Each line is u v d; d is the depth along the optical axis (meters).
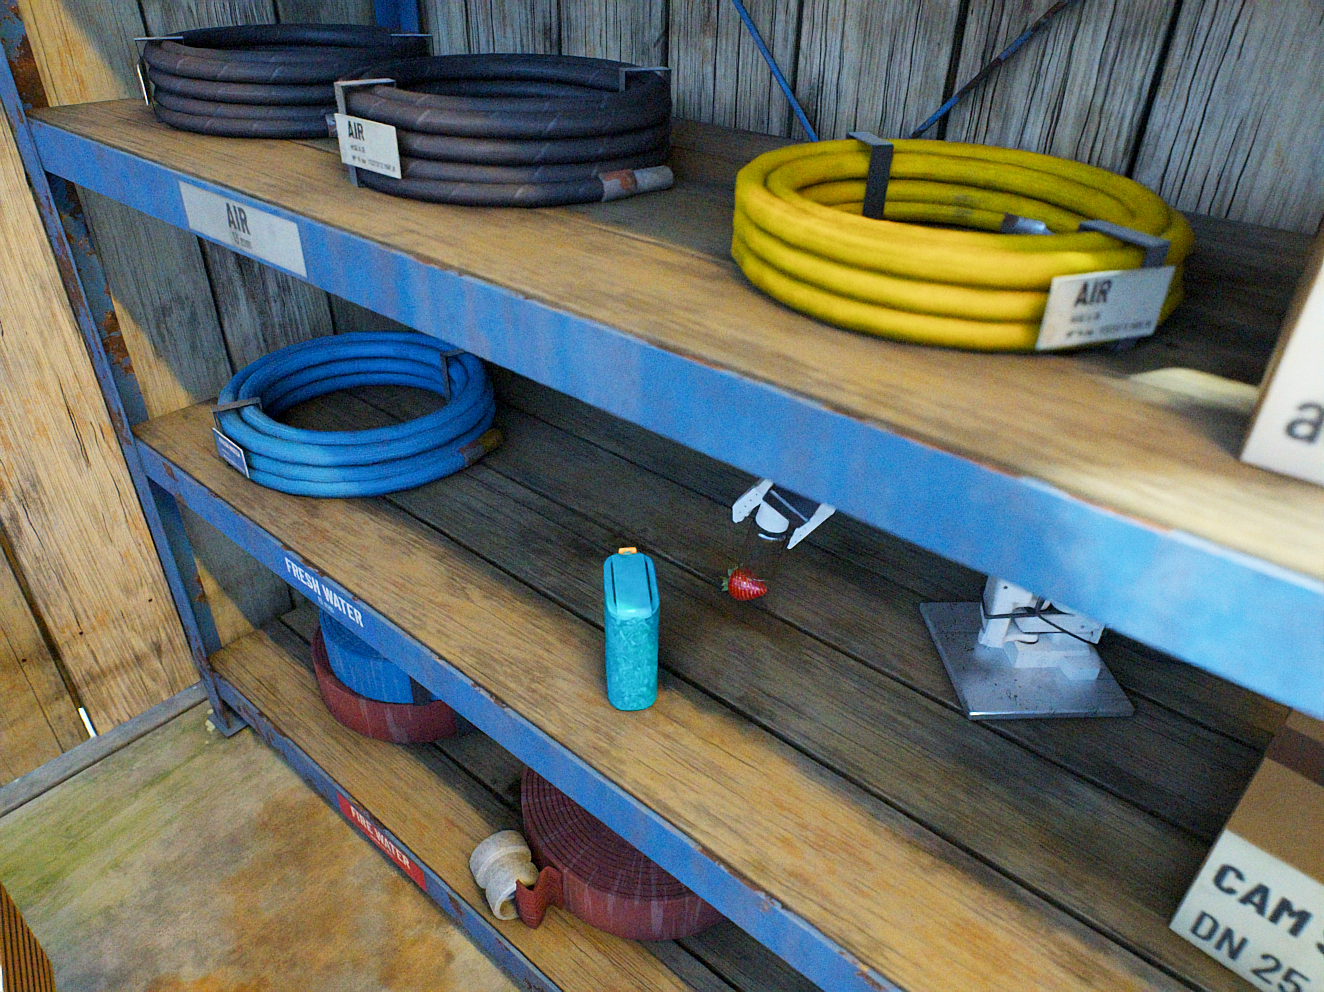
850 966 0.645
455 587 0.980
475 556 1.028
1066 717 0.840
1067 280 0.476
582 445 1.250
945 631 0.926
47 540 1.295
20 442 1.221
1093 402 0.466
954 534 0.440
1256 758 0.807
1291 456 0.403
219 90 0.914
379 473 1.114
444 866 1.180
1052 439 0.431
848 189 0.702
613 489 1.157
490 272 0.610
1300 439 0.398
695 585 0.995
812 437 0.473
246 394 1.183
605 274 0.612
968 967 0.637
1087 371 0.499
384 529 1.068
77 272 1.107
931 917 0.669
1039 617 0.841
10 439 1.210
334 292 0.729
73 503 1.305
